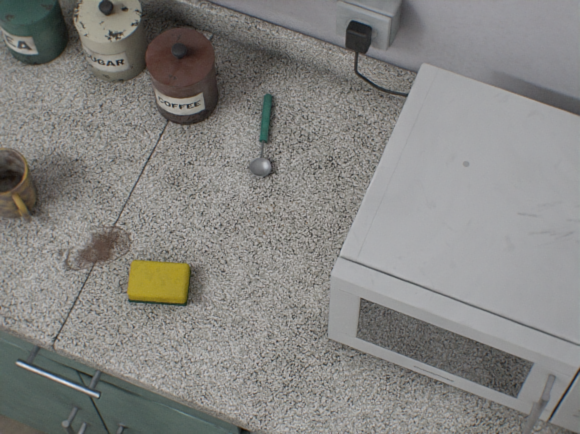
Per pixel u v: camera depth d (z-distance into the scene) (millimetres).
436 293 1728
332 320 1893
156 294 1982
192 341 1985
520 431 1922
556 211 1775
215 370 1965
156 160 2115
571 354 1691
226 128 2139
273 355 1974
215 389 1953
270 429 1926
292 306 2007
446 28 1963
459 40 1978
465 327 1716
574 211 1775
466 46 1984
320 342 1983
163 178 2101
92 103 2160
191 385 1955
